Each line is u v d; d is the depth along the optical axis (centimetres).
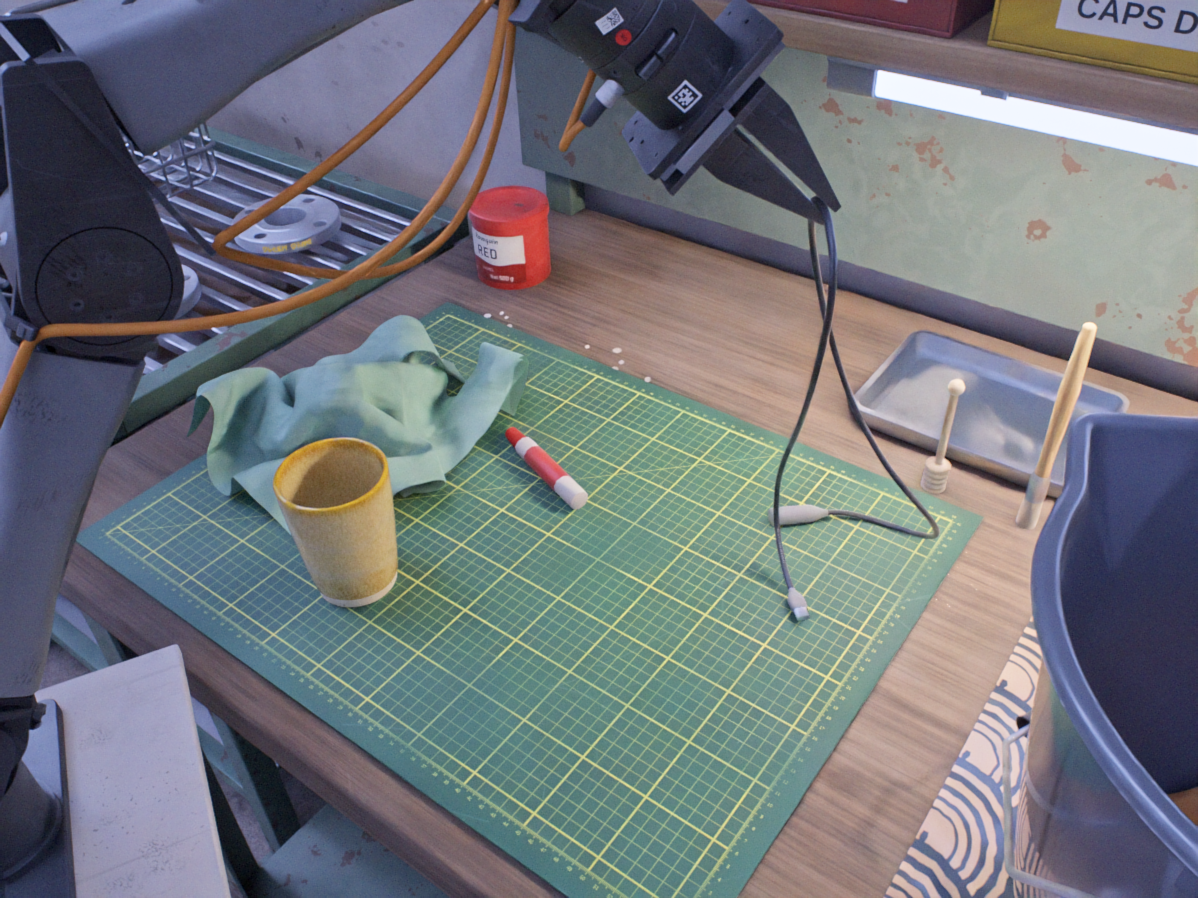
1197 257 83.8
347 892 127.3
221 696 71.3
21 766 56.7
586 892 59.4
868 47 65.5
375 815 64.0
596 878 60.0
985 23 65.2
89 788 62.4
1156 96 57.0
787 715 68.6
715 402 96.4
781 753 66.3
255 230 119.8
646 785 64.7
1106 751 34.6
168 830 60.1
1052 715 41.6
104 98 40.3
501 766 66.1
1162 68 56.8
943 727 67.9
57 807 59.5
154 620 76.8
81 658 160.6
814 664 71.9
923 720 68.4
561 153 120.0
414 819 63.5
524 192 113.4
